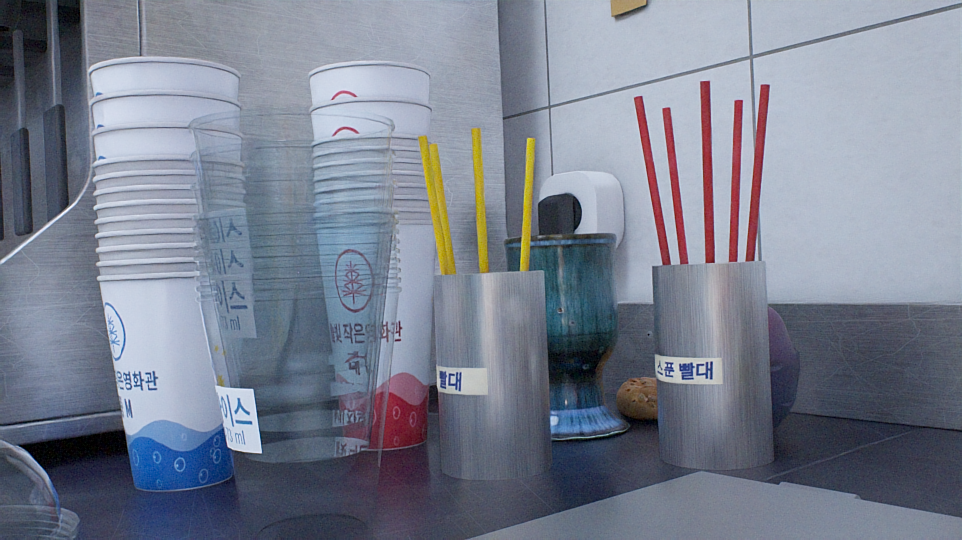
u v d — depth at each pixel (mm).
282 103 751
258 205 735
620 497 428
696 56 798
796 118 723
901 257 661
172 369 531
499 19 1005
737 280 533
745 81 759
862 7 677
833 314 685
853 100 685
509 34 992
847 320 676
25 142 777
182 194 529
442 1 864
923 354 633
